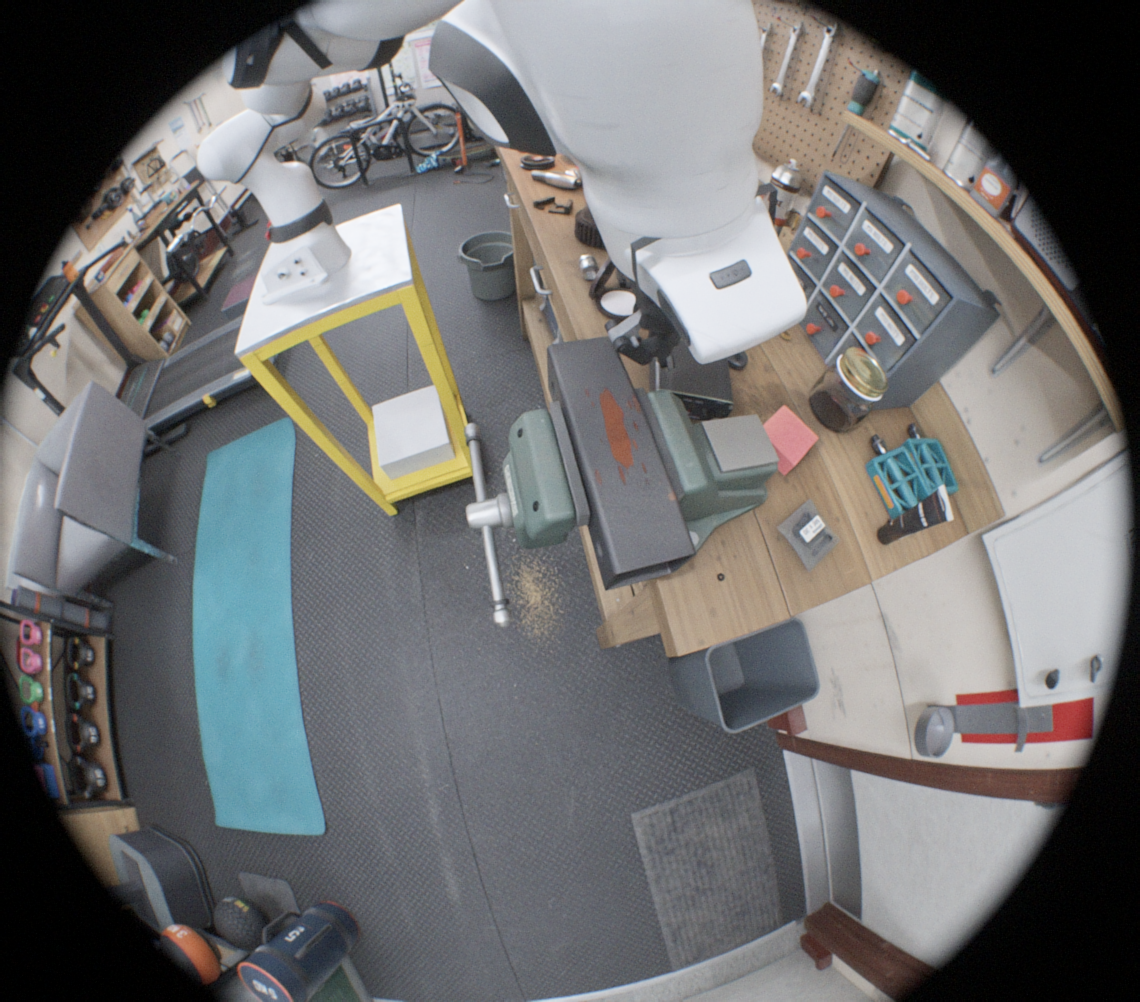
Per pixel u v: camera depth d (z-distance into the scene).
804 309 0.145
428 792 1.042
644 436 0.273
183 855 0.758
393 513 1.329
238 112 1.859
